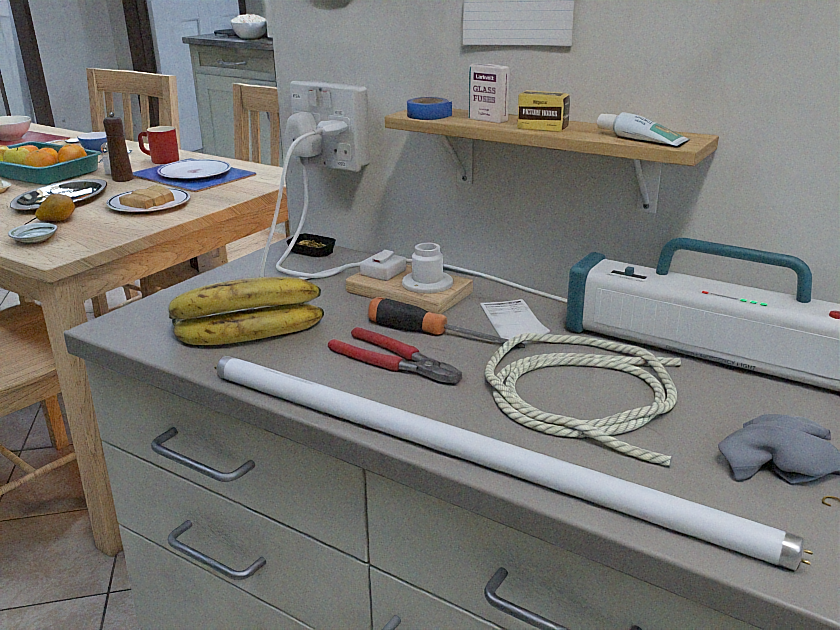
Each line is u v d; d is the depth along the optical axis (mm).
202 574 1078
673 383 859
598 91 976
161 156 2361
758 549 618
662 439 776
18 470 2289
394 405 840
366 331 970
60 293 1676
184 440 986
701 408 826
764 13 851
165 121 2845
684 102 926
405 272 1121
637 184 991
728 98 899
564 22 965
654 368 884
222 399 878
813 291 923
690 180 954
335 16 1148
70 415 1816
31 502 2157
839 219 882
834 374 832
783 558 610
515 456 715
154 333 1004
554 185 1053
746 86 885
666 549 638
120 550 1973
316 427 808
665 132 879
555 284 1105
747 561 626
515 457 715
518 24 998
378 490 820
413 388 871
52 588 1871
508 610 716
